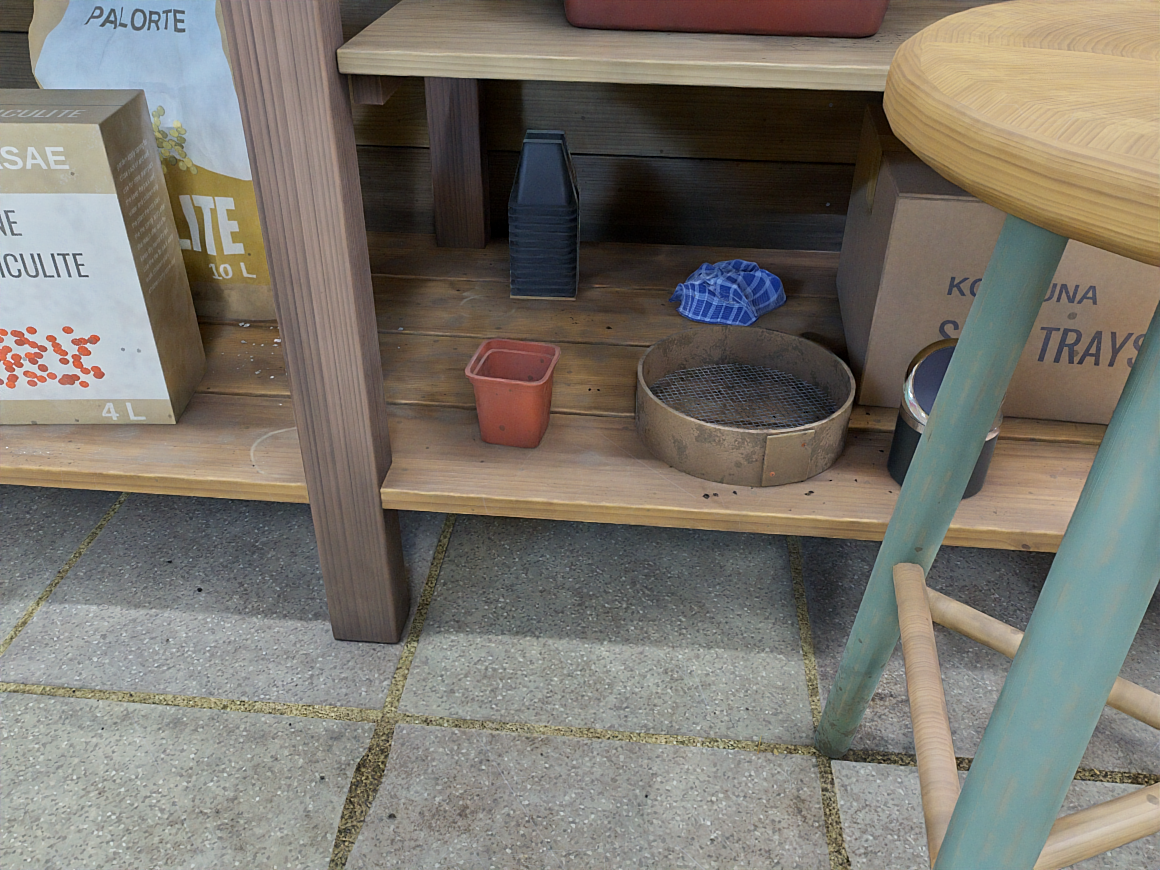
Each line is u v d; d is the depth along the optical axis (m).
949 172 0.325
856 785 0.761
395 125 1.198
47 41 0.927
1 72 1.208
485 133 1.152
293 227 0.665
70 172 0.739
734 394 0.890
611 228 1.246
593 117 1.171
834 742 0.768
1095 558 0.338
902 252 0.816
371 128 1.203
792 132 1.159
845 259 1.058
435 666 0.859
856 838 0.723
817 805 0.745
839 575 0.963
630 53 0.617
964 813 0.408
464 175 1.146
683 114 1.159
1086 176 0.279
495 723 0.810
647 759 0.779
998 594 0.943
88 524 1.018
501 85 1.160
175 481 0.802
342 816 0.733
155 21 0.927
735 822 0.733
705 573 0.964
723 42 0.646
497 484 0.794
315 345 0.715
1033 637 0.366
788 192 1.200
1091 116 0.290
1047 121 0.293
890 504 0.777
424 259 1.167
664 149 1.184
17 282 0.785
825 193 1.196
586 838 0.721
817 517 0.763
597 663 0.864
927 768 0.500
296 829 0.725
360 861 0.704
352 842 0.716
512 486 0.792
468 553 0.986
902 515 0.613
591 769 0.771
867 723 0.810
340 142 0.642
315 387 0.735
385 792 0.752
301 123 0.626
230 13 0.593
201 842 0.715
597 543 1.001
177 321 0.865
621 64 0.607
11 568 0.960
